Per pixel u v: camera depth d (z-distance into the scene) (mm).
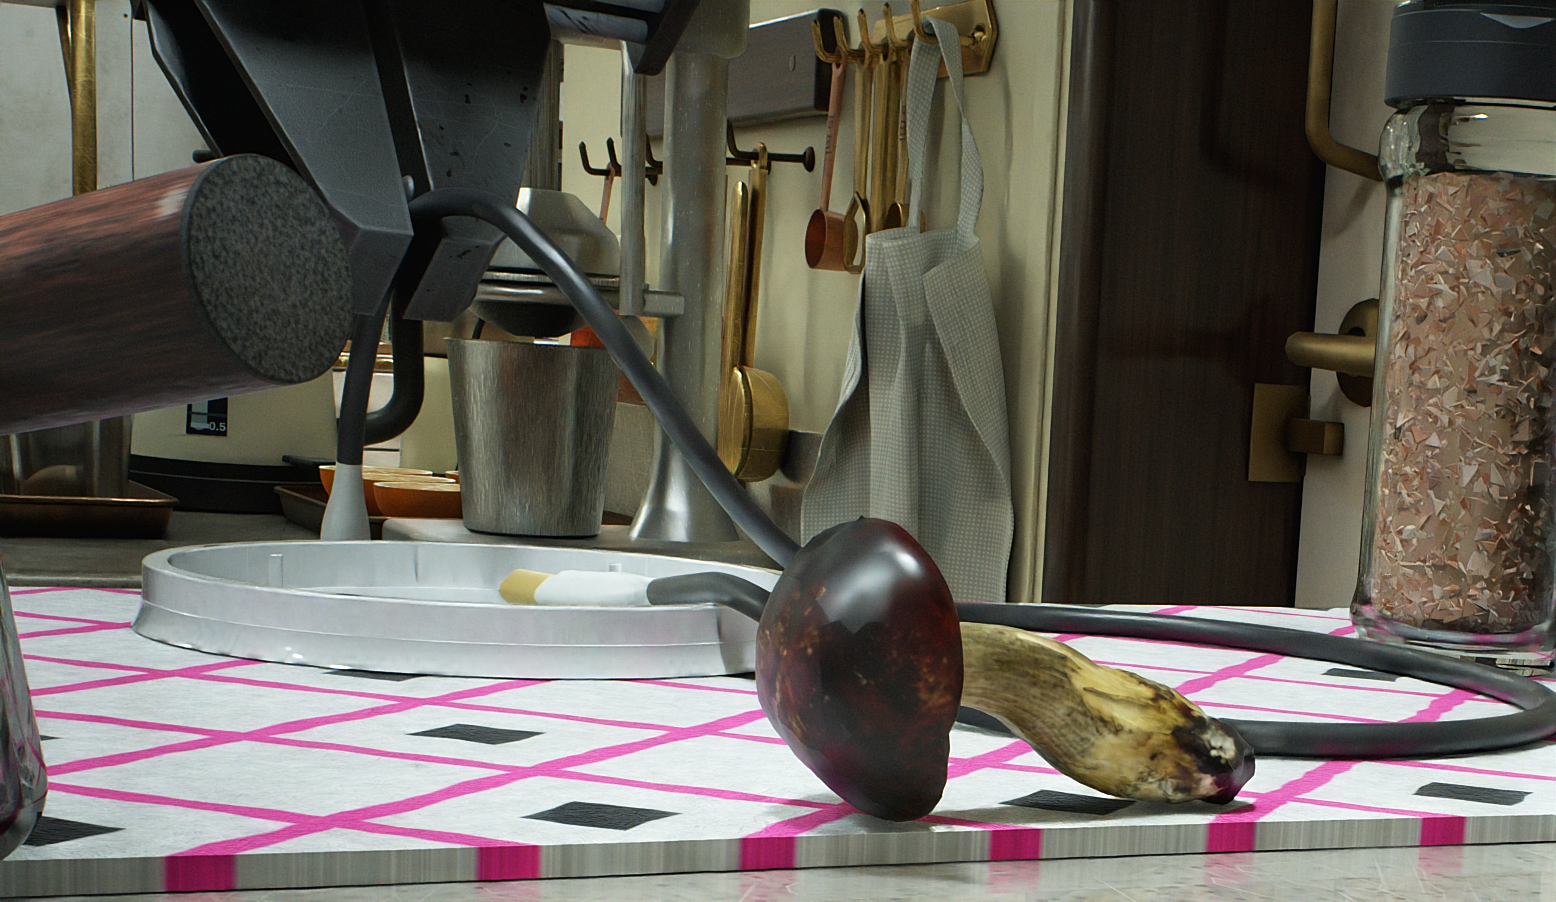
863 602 288
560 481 1481
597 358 1477
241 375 195
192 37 508
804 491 1602
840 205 1575
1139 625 522
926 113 1393
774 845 291
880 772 292
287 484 1803
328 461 1786
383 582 500
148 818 278
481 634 402
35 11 4921
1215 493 1289
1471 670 469
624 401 1836
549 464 1475
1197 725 323
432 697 379
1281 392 1294
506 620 403
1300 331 1296
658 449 1544
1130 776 320
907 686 287
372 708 365
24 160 4960
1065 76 1302
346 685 385
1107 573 1269
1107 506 1262
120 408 202
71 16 2872
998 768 349
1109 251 1237
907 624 286
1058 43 1301
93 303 193
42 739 322
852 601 288
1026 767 352
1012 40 1355
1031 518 1344
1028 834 306
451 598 488
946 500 1397
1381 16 1232
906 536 292
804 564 294
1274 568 1314
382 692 381
